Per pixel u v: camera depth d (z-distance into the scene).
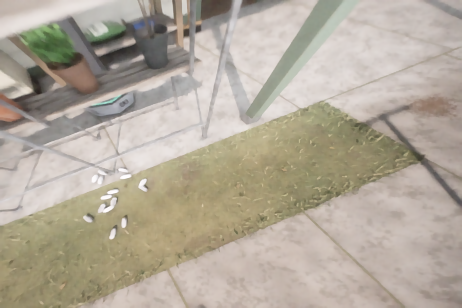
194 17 0.425
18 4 0.216
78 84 0.546
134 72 0.633
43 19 0.216
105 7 1.257
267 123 0.938
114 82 0.618
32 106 0.617
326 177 0.759
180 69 0.602
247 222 0.713
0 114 0.536
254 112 0.855
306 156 0.824
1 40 1.208
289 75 0.596
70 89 0.642
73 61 0.535
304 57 0.522
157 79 0.604
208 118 0.726
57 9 0.213
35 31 0.393
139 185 0.859
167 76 0.609
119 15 1.335
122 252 0.727
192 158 0.915
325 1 0.392
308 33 0.457
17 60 1.361
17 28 0.215
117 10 1.301
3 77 1.079
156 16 1.359
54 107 0.596
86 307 0.649
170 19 1.305
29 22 0.214
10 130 0.568
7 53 1.289
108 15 1.308
